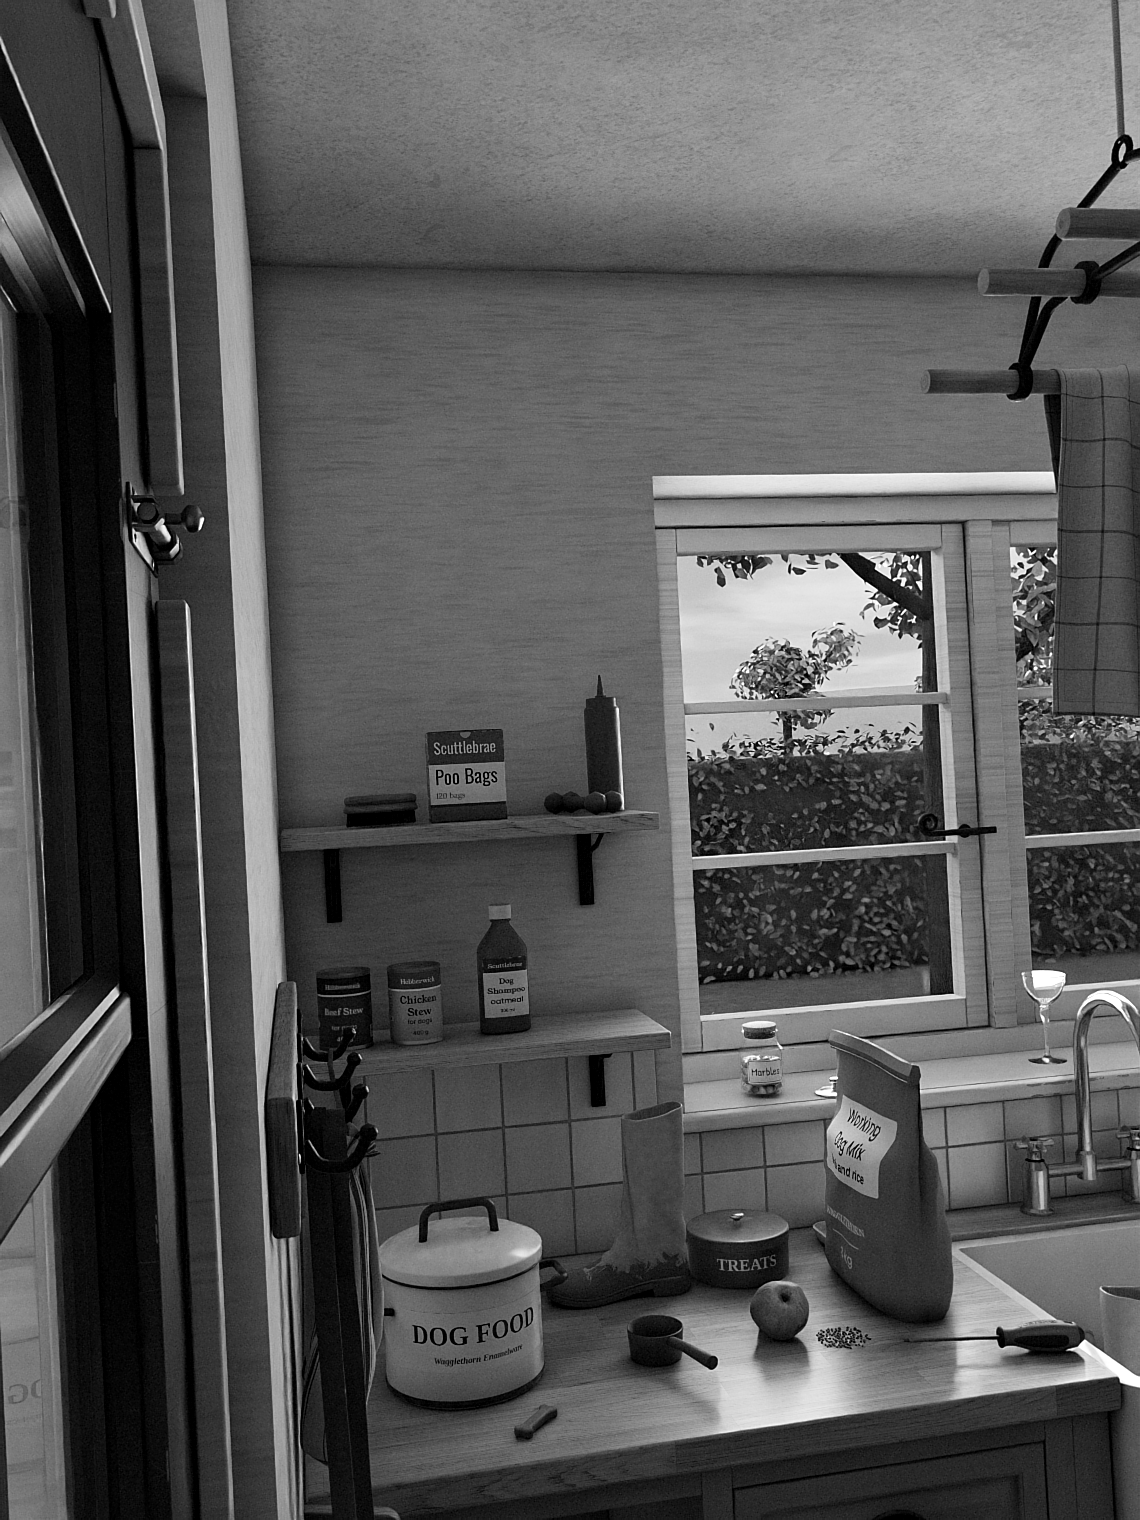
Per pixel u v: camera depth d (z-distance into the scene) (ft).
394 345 6.999
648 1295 6.509
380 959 6.944
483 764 6.624
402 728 6.981
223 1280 2.592
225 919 2.601
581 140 5.679
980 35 5.008
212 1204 2.422
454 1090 6.978
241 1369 2.596
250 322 5.919
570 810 6.936
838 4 4.751
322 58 4.932
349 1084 6.858
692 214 6.507
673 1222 6.494
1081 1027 7.400
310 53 4.894
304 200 6.130
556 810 6.881
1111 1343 6.169
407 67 5.024
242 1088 2.603
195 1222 2.416
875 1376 5.551
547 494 7.137
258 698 4.102
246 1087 2.604
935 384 4.476
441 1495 4.945
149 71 2.230
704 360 7.306
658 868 7.222
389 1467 5.021
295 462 6.898
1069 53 5.173
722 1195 7.234
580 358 7.180
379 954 6.944
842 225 6.738
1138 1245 7.204
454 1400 5.432
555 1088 7.074
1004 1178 7.534
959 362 7.580
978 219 6.753
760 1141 7.276
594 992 7.148
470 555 7.058
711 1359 5.497
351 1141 4.350
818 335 7.428
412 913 6.977
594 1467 5.050
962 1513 5.433
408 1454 5.110
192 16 2.336
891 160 6.026
